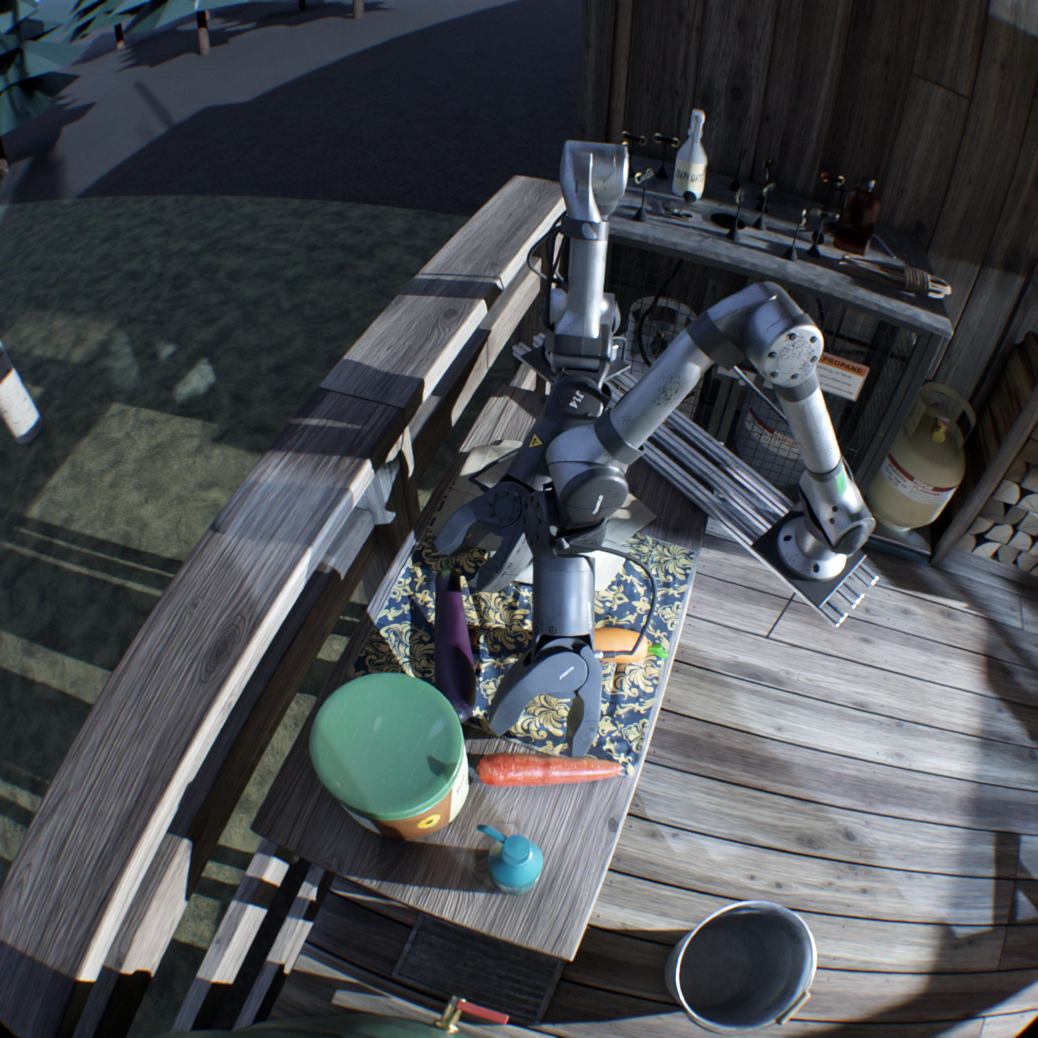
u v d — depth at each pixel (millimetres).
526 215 1209
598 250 711
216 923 1196
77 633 1672
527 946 584
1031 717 1486
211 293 2810
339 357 2468
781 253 1379
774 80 1398
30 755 1398
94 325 2706
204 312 2707
